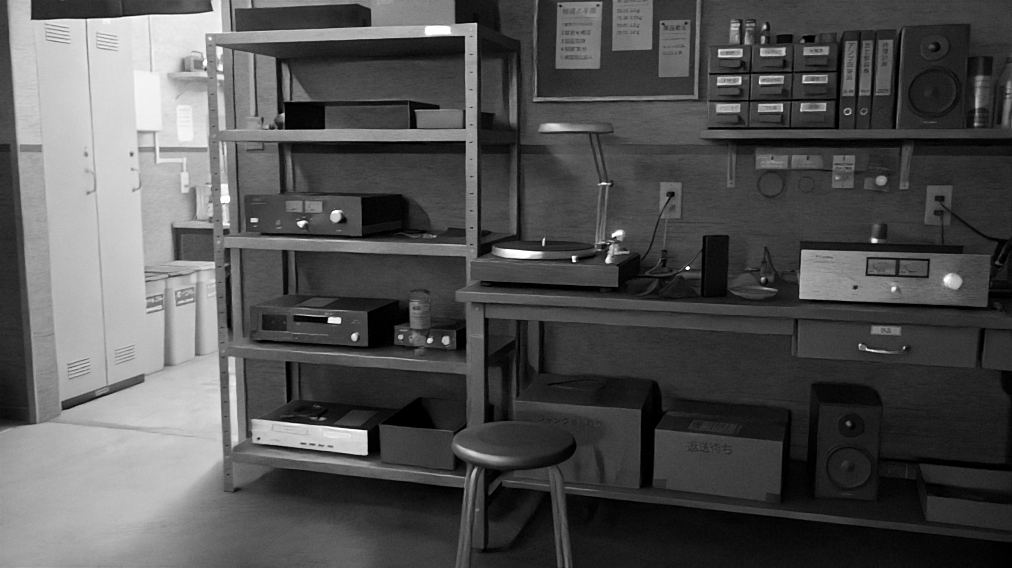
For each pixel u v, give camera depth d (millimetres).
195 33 5539
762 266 2699
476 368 2560
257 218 3030
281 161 3363
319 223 2961
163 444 3606
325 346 3034
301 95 3335
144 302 4521
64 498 3041
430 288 3293
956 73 2501
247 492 3100
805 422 2983
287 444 3107
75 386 4102
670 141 2985
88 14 3615
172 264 5176
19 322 3840
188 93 5500
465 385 3305
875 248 2544
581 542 2711
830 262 2294
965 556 2626
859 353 2257
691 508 2974
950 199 2766
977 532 2405
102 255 4228
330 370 3452
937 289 2237
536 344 3123
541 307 2488
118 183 4309
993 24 2679
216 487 3146
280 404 3534
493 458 2146
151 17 5138
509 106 3122
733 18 2880
